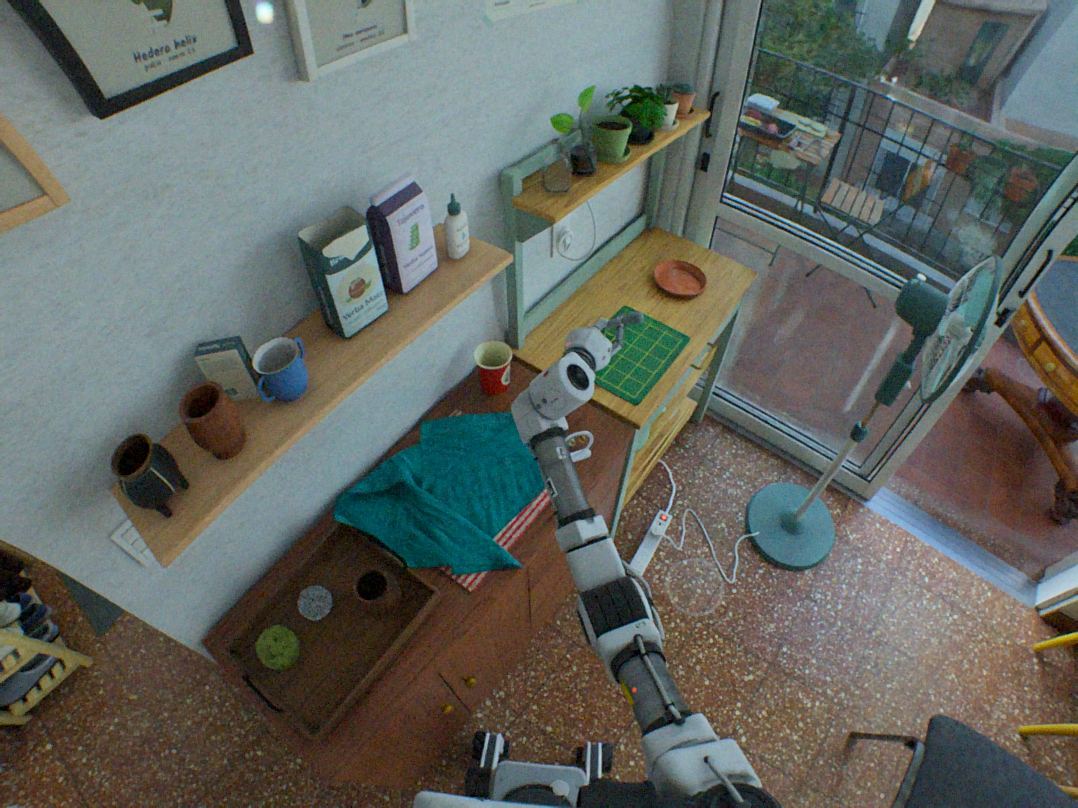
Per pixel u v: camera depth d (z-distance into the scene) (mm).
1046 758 1512
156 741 1510
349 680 975
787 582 1961
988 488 2198
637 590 794
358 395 1128
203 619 1002
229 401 691
